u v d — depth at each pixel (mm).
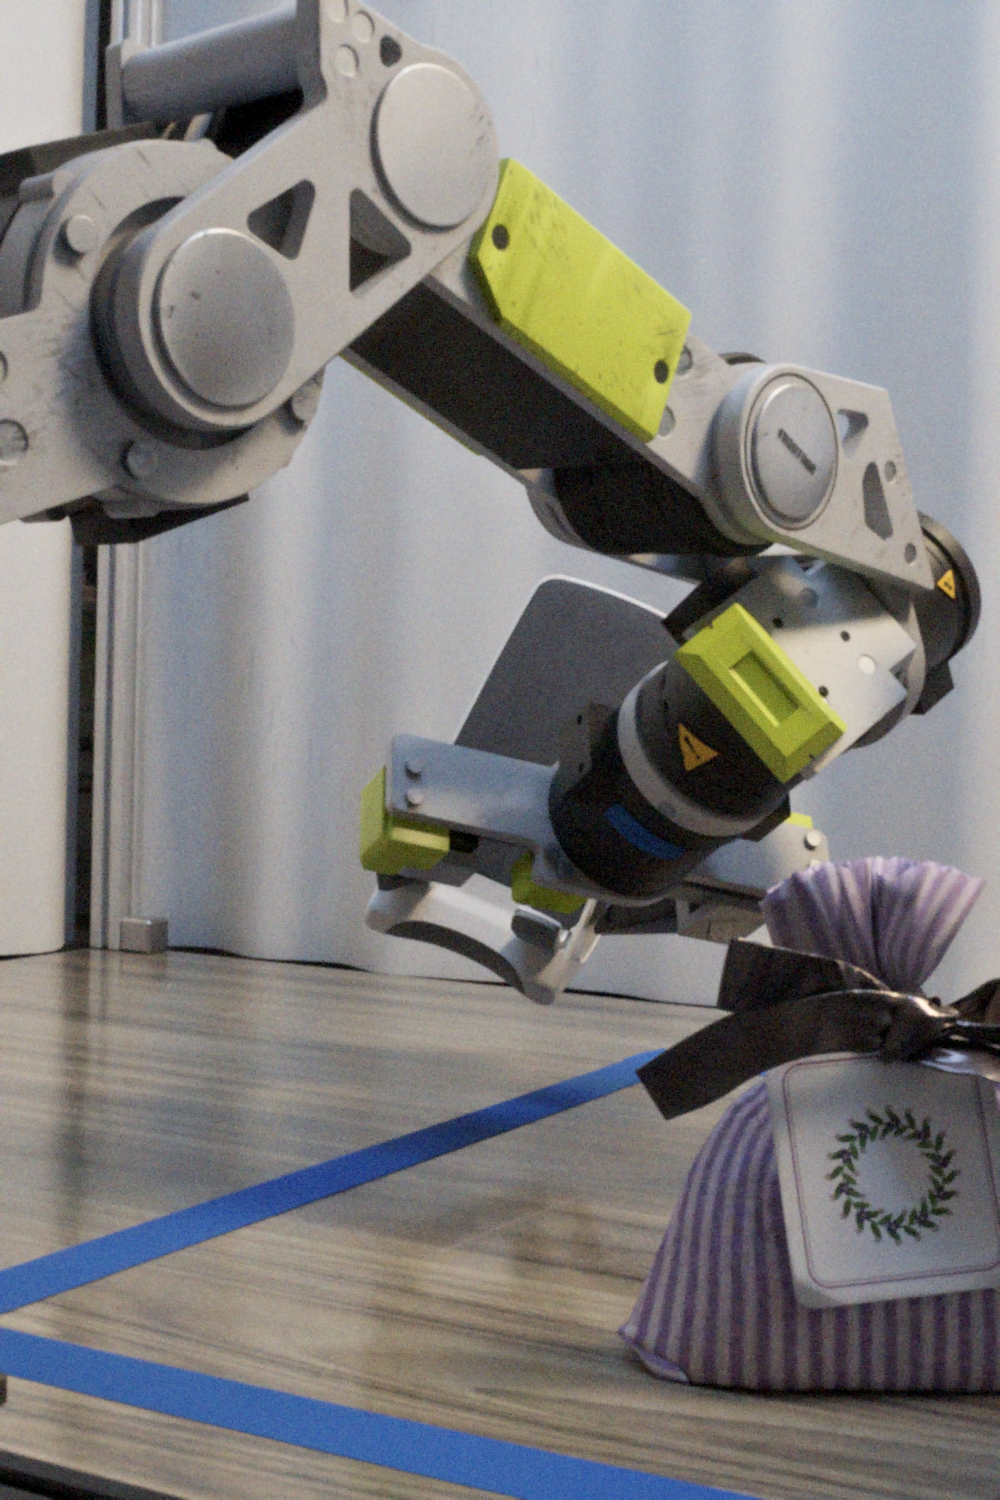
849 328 989
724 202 1008
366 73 471
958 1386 458
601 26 1046
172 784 1178
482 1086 796
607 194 1045
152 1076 798
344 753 1123
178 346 435
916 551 633
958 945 948
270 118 516
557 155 1059
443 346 537
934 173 957
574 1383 461
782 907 473
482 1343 487
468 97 492
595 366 538
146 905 1179
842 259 989
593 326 537
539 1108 756
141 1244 562
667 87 1027
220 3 1160
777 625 612
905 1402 453
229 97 491
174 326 434
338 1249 564
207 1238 570
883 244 979
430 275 501
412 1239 576
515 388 548
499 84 1066
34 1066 811
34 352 425
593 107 1049
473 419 576
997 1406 452
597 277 537
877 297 982
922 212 963
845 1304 452
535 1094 782
